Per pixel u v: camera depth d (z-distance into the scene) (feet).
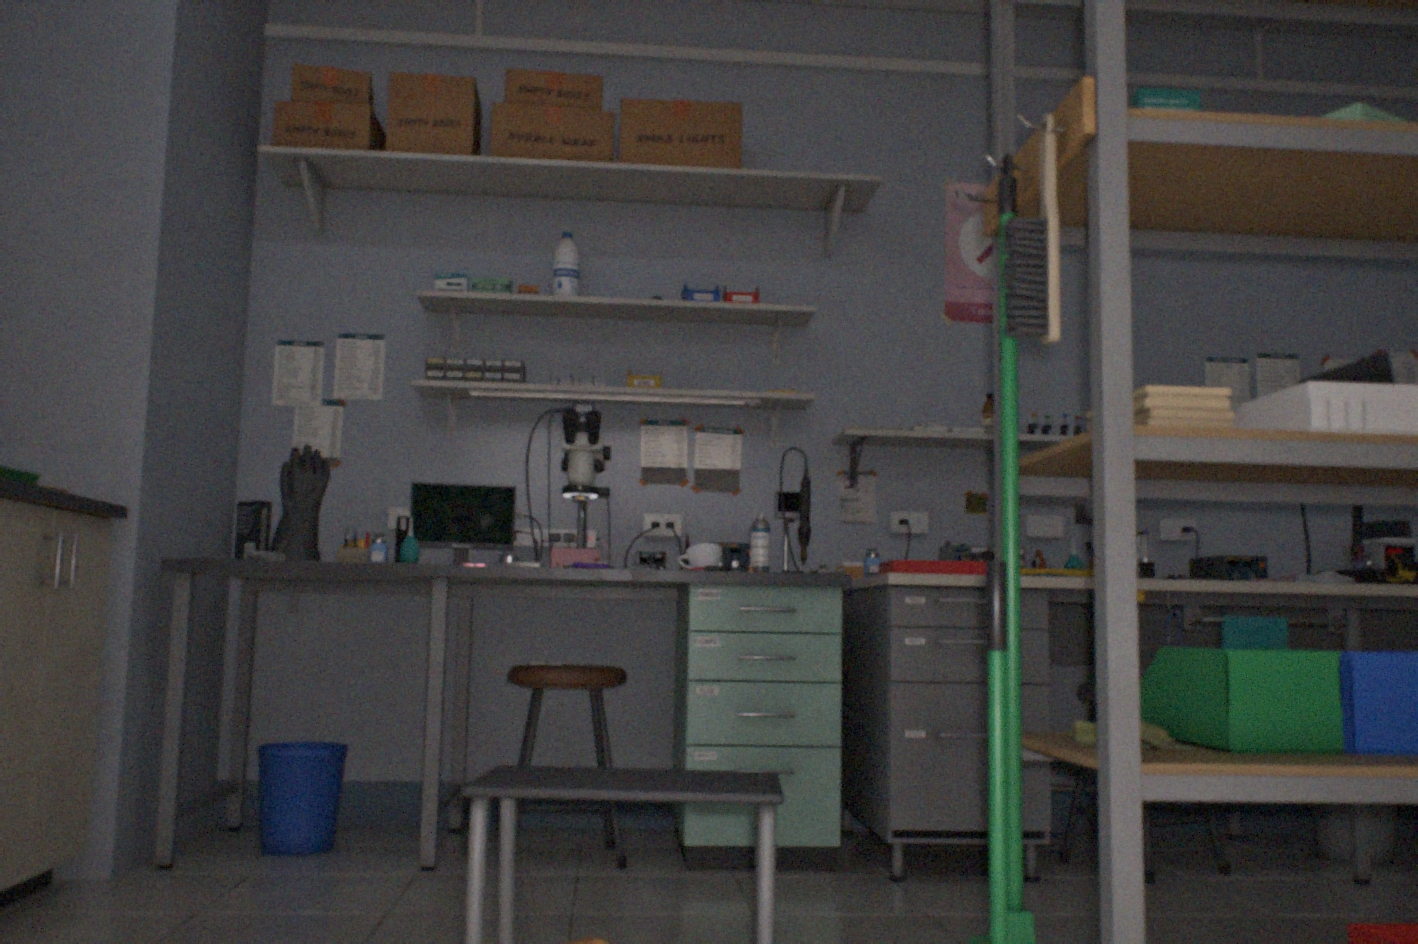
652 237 13.062
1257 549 13.187
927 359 13.144
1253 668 4.882
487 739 12.317
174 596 10.180
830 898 9.396
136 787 10.010
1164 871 10.714
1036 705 10.165
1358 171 5.168
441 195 12.934
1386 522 13.339
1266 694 4.875
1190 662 5.154
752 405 12.382
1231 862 11.201
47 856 8.732
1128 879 4.316
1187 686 5.173
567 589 12.266
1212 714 4.965
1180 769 4.390
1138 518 13.123
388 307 12.750
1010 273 4.779
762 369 12.988
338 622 12.336
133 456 9.935
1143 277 13.448
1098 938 8.347
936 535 12.926
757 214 13.184
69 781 9.054
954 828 9.993
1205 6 6.138
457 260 12.866
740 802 4.877
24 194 10.113
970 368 13.171
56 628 8.770
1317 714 4.890
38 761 8.552
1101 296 4.564
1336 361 13.510
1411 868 11.090
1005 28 6.051
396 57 13.071
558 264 12.524
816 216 13.234
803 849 10.473
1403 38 14.025
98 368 9.995
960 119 13.496
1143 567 11.494
